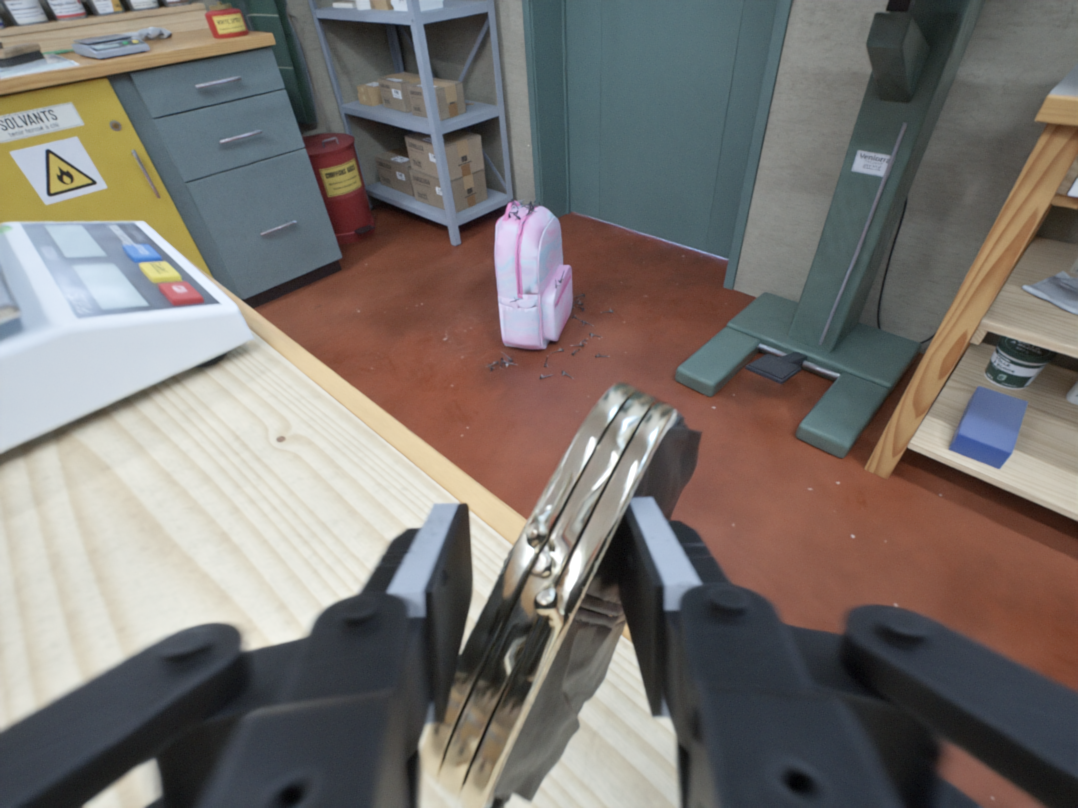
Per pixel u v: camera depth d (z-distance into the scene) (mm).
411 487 291
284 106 1956
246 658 63
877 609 66
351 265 2486
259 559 263
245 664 63
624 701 205
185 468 312
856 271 1520
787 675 55
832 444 1435
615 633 139
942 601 1143
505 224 1672
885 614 63
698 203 2242
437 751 93
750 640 61
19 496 303
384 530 271
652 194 2375
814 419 1483
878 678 58
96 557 269
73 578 261
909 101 1238
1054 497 1154
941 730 53
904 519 1299
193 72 1726
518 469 1493
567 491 97
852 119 1555
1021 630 1089
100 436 337
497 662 90
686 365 1694
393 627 65
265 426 335
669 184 2290
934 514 1304
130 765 51
